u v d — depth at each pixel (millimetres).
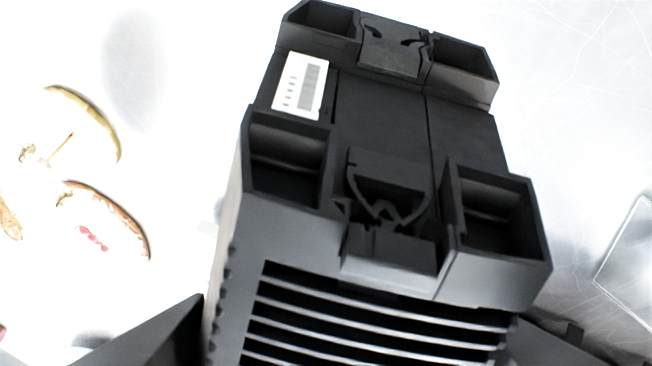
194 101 355
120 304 624
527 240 91
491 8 246
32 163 378
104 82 375
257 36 303
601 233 308
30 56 385
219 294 88
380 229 81
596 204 297
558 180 295
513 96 272
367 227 87
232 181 88
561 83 258
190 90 350
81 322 721
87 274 603
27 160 376
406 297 88
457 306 89
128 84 367
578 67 250
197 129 372
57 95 393
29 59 388
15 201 370
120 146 417
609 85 249
